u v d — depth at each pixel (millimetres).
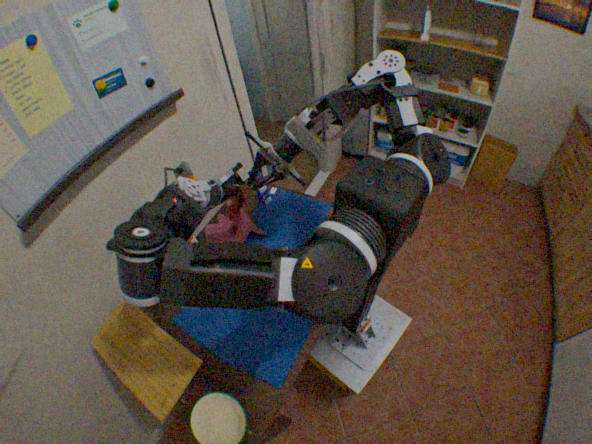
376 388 1142
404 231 346
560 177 1387
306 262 280
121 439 786
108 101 504
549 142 1497
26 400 412
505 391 972
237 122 984
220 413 546
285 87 2520
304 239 880
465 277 1450
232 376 615
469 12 1201
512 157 1597
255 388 590
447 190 1941
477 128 1709
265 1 1834
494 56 1105
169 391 474
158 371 506
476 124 1773
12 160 340
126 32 462
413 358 1208
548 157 1581
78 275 563
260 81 2584
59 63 359
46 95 363
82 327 595
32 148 375
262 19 1985
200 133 834
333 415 1084
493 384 1016
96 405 661
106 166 568
